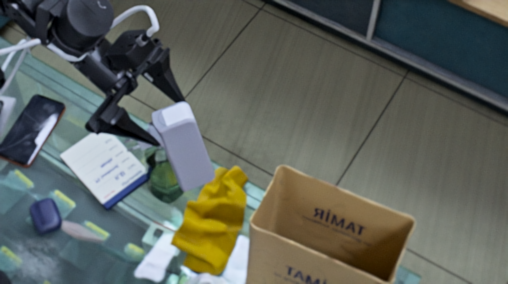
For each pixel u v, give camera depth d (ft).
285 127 8.343
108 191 4.334
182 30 9.342
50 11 3.146
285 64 8.940
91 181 4.381
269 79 8.797
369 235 3.653
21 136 4.597
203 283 3.659
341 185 7.829
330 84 8.722
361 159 8.033
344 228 3.724
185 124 3.331
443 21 7.939
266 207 3.637
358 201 3.487
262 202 3.501
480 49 7.866
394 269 3.495
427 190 7.744
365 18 8.543
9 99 4.788
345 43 9.130
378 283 3.198
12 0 3.238
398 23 8.364
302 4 9.037
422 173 7.885
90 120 3.213
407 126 8.295
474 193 7.692
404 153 8.061
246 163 8.050
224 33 9.292
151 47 3.140
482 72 8.055
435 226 7.461
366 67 8.872
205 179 3.549
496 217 7.491
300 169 7.978
